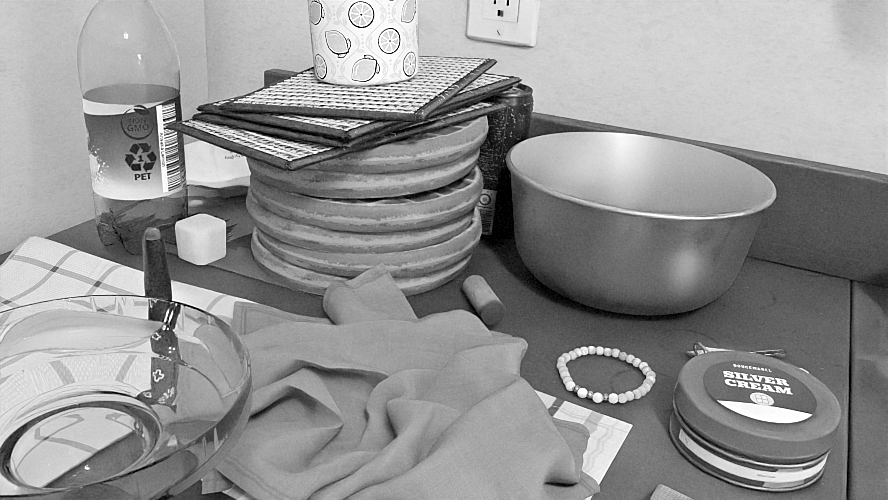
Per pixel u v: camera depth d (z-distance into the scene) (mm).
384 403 423
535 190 537
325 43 555
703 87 670
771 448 387
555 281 555
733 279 558
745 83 654
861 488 406
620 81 699
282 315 519
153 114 568
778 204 654
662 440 435
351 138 473
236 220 685
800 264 662
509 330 539
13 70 640
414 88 557
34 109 667
